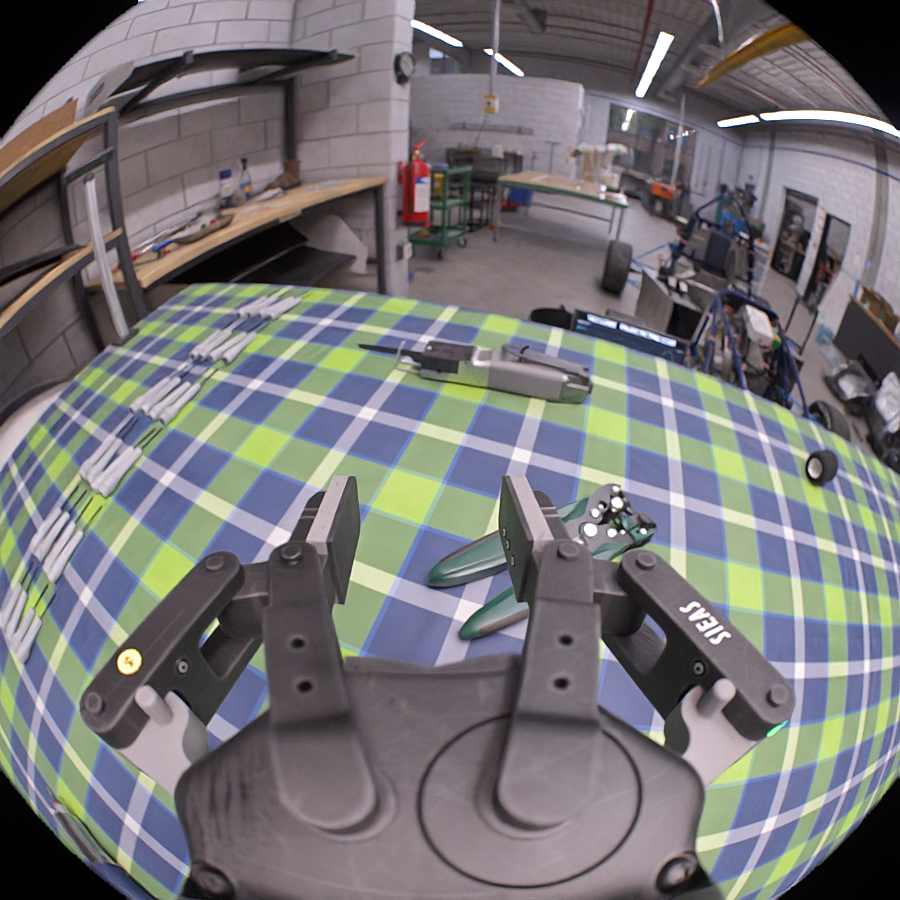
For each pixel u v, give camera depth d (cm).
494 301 260.3
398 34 101.1
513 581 10.7
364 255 175.7
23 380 71.6
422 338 55.1
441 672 5.9
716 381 53.2
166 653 5.1
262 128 136.1
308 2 75.7
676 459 40.5
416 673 5.9
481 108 615.4
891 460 158.9
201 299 69.1
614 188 337.7
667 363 55.2
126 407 43.9
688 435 43.5
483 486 37.1
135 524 31.0
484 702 5.3
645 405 47.1
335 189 141.5
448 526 33.9
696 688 5.5
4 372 59.6
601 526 32.0
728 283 199.5
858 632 21.7
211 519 32.6
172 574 28.0
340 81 125.9
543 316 211.7
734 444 43.0
